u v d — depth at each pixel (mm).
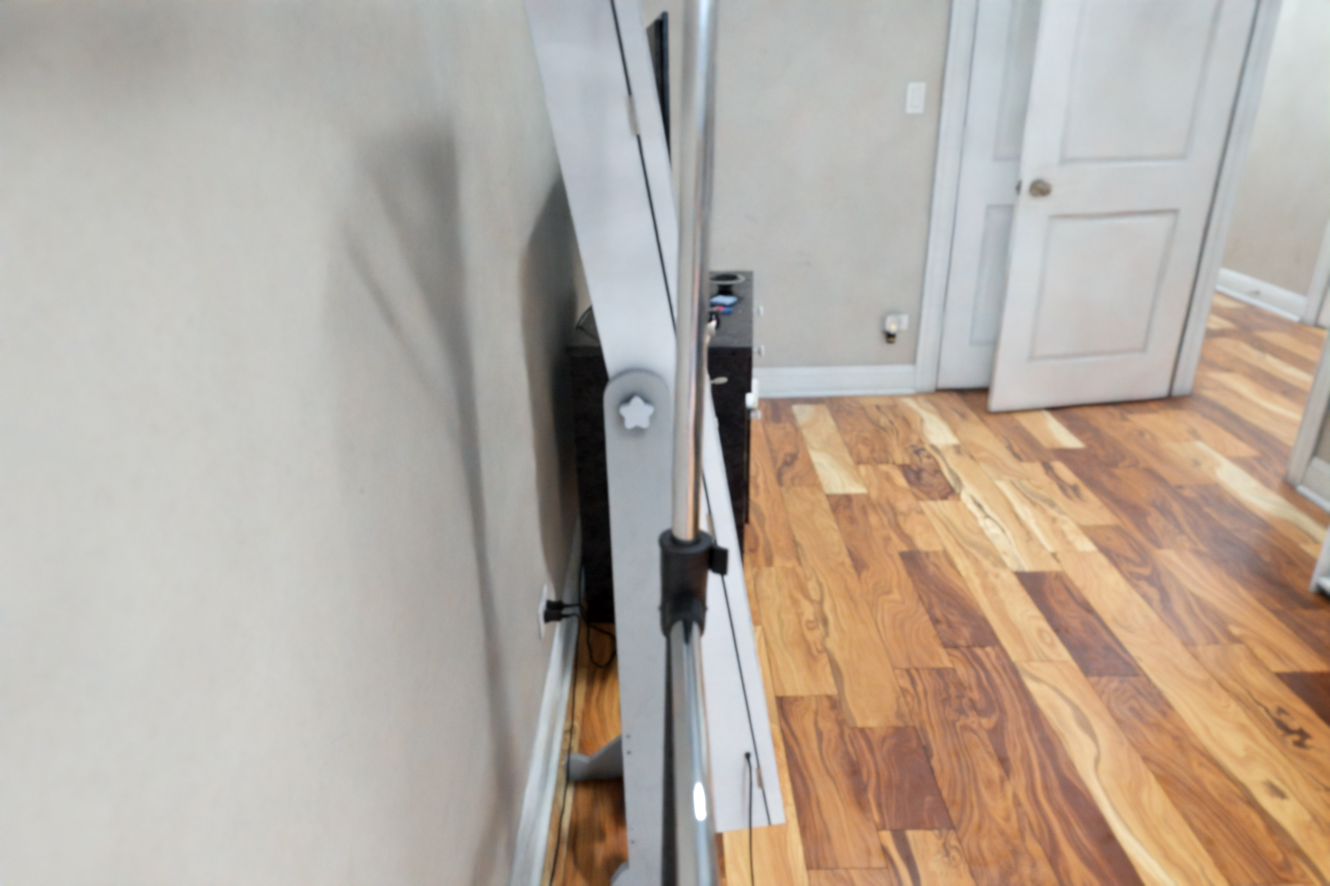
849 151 3446
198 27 527
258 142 602
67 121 409
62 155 405
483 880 1245
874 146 3438
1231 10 3089
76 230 413
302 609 656
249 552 576
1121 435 3358
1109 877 1559
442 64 1115
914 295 3680
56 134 401
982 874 1571
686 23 590
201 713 513
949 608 2332
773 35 3279
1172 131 3234
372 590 810
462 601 1157
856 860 1605
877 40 3285
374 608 815
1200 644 2164
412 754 922
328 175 726
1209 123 3243
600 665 2095
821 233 3576
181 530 496
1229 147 3319
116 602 437
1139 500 2867
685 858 516
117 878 433
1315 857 1586
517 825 1519
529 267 1795
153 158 477
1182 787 1745
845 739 1892
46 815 385
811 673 2099
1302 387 3784
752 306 2276
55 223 399
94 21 430
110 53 442
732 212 3543
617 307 1015
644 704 1223
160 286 481
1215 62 3154
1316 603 2311
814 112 3388
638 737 1247
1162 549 2581
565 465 2342
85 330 418
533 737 1712
